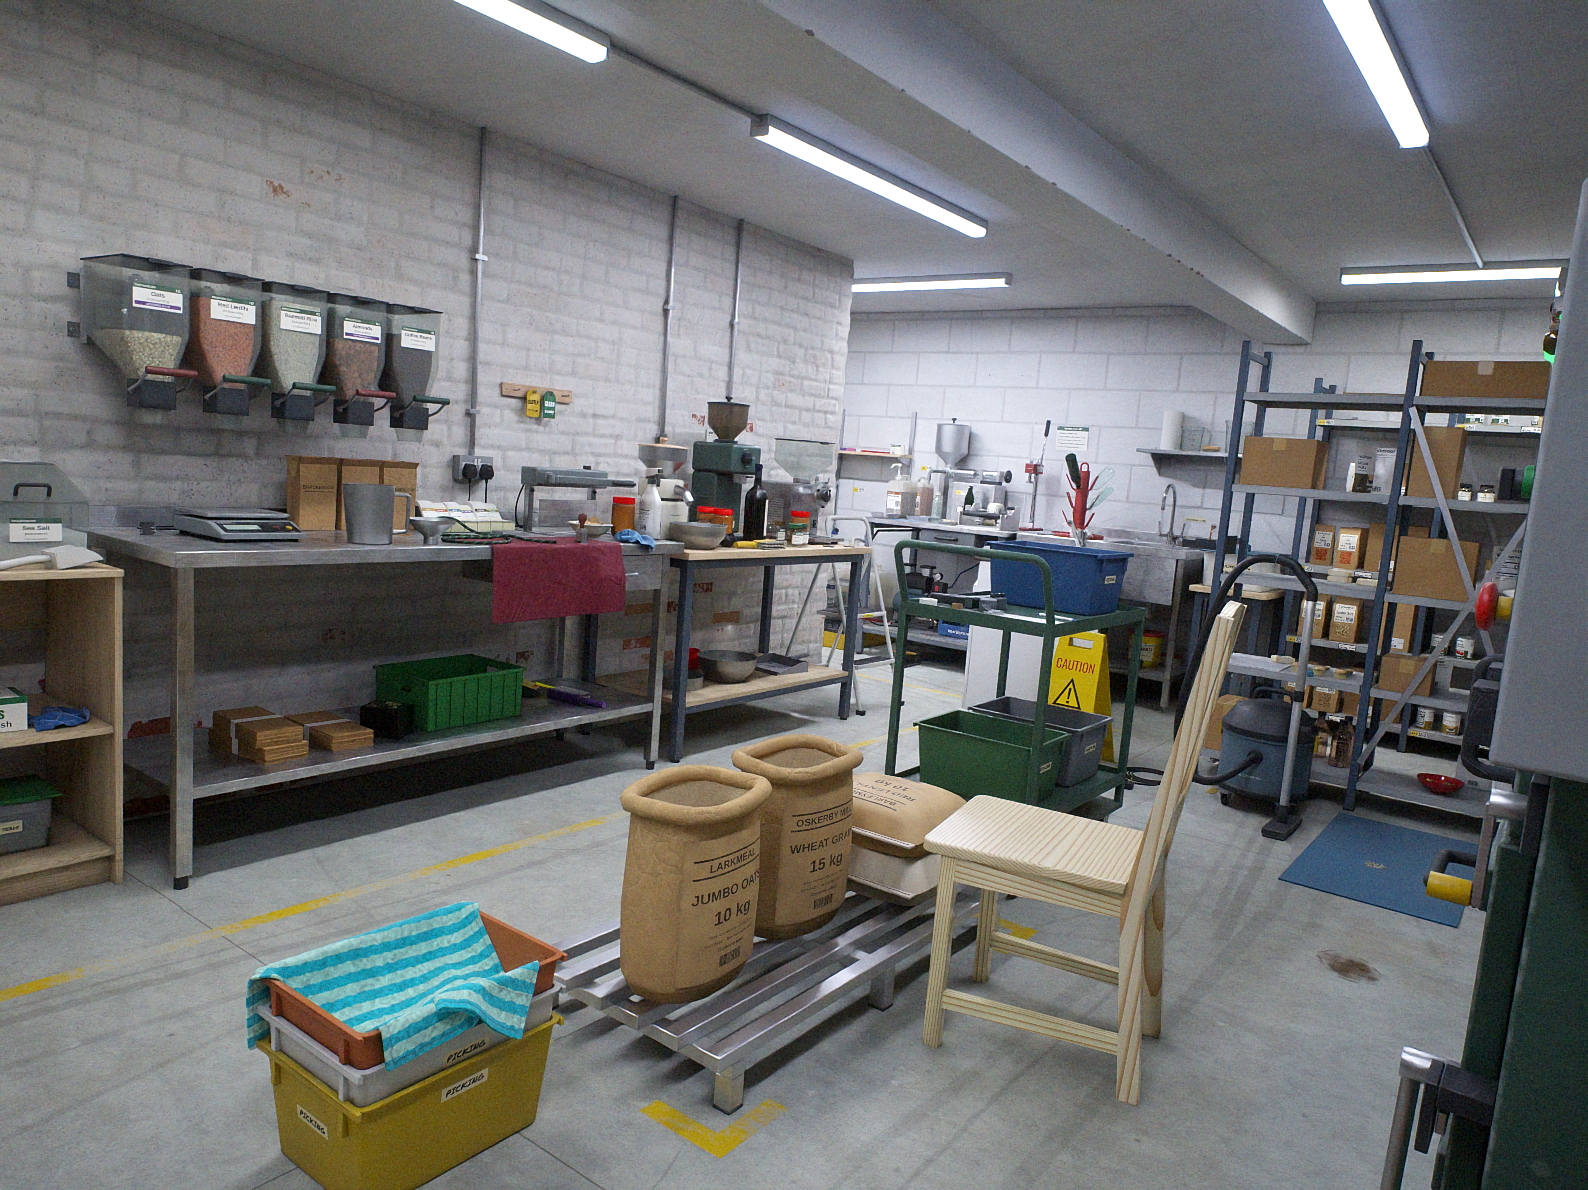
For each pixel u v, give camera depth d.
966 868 2.236
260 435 3.368
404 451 3.772
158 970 2.363
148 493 3.131
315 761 3.059
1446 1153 1.137
